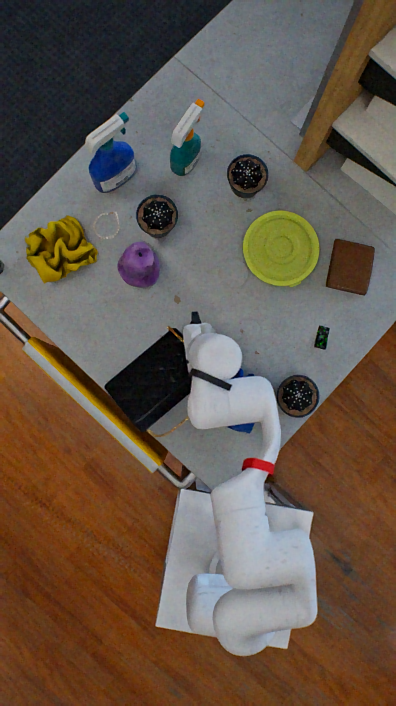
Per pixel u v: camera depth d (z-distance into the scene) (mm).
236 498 1096
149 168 1607
